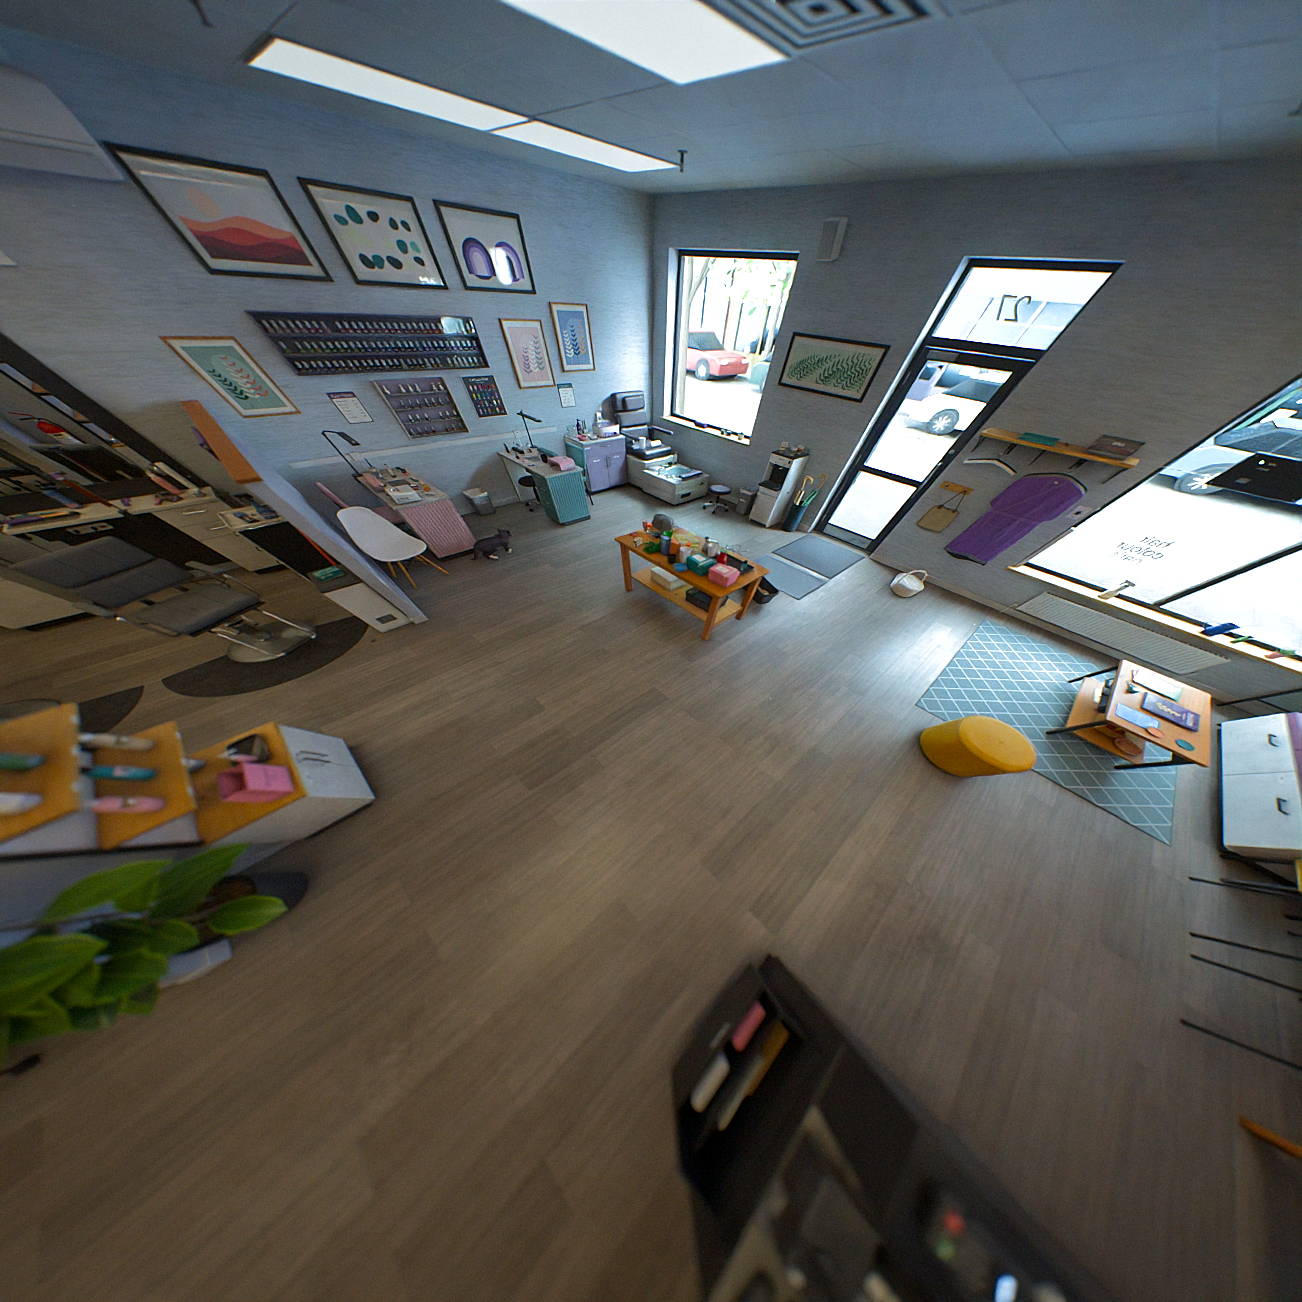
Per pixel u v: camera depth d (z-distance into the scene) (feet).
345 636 8.890
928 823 6.608
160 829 4.128
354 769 6.299
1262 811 6.477
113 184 5.770
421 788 6.459
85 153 5.272
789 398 11.437
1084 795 7.186
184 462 8.411
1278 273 5.421
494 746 7.120
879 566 13.011
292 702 7.521
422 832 5.961
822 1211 2.345
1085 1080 4.488
